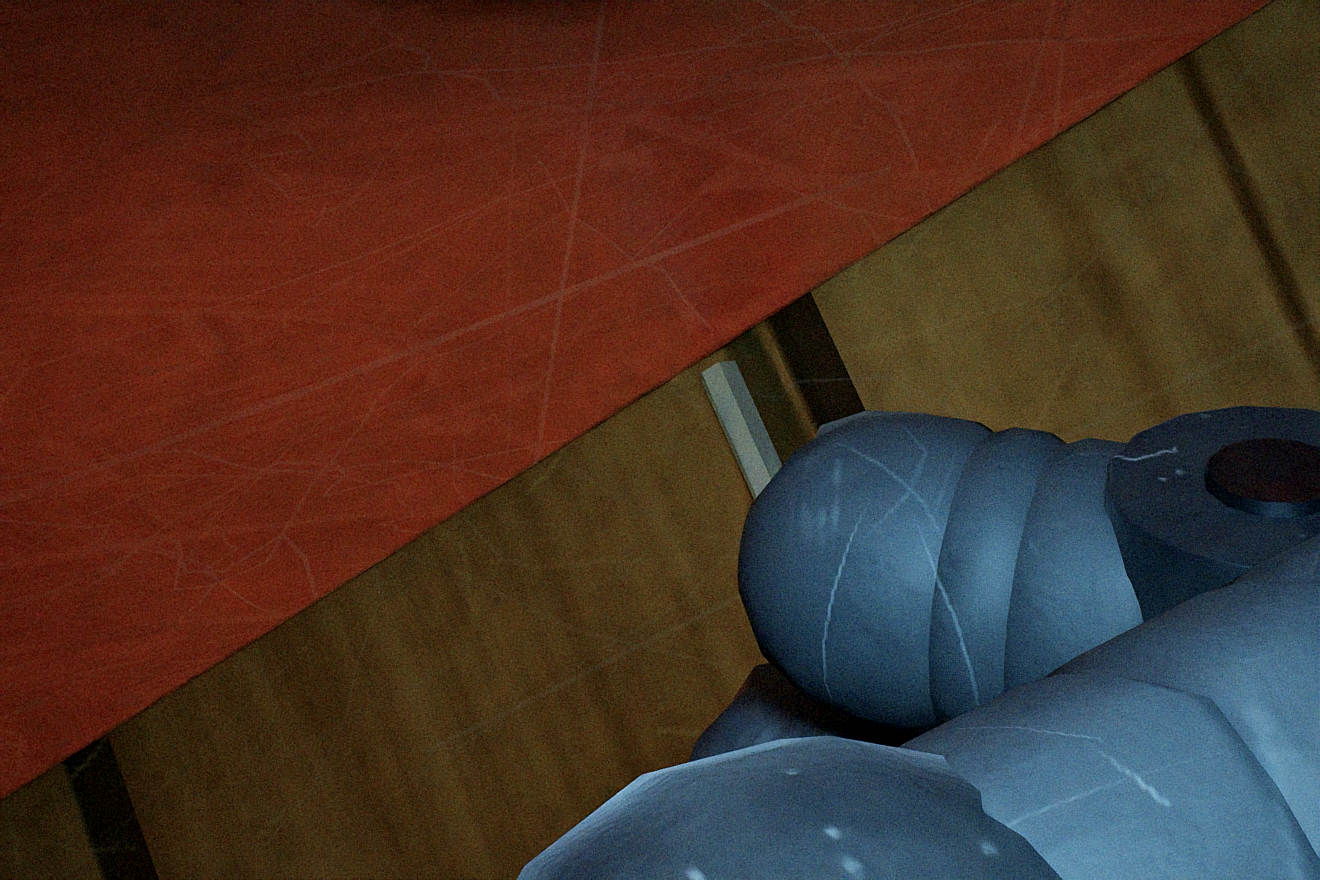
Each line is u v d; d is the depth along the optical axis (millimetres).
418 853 367
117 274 299
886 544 132
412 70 289
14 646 354
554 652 364
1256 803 86
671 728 357
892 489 133
